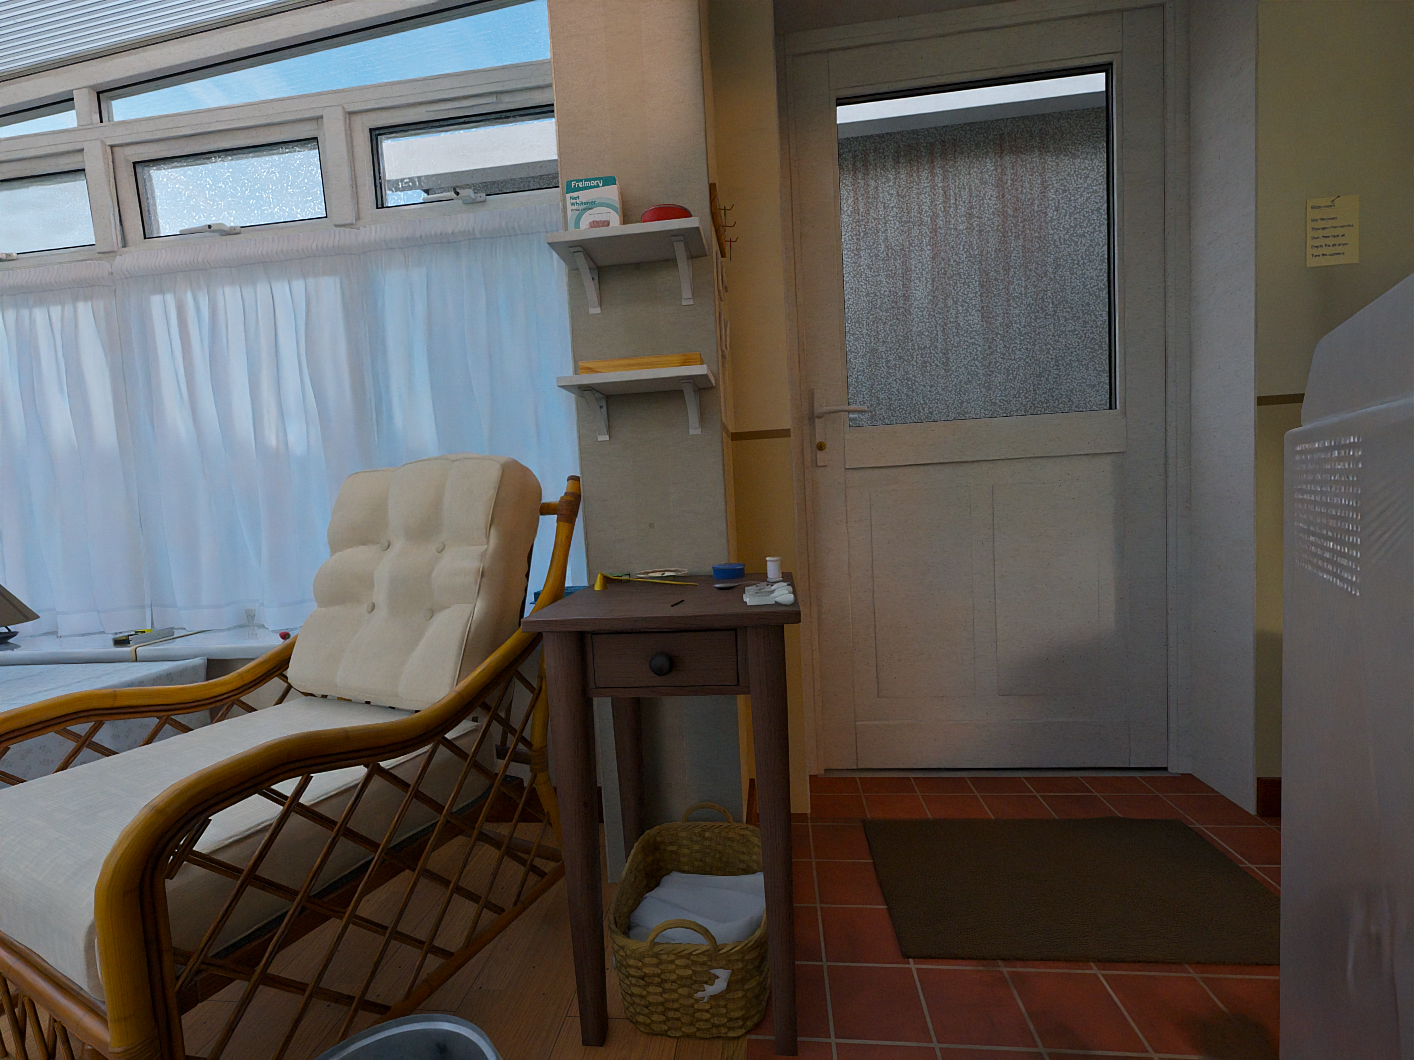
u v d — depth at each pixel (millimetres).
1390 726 426
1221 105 1439
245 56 1827
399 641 1141
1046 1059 867
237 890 700
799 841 1444
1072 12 1560
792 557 1526
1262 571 1408
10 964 749
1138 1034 898
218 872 690
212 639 1720
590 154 1215
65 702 999
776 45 1645
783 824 864
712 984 906
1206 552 1562
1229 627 1495
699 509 1242
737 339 1503
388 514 1285
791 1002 887
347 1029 813
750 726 1570
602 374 1107
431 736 945
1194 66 1521
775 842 868
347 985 1078
